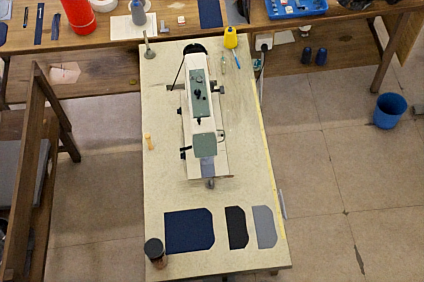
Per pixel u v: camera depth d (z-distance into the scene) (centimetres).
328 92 318.3
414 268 255.5
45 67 299.7
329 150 294.6
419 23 261.8
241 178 202.6
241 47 242.3
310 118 307.8
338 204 275.5
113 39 248.5
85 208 280.7
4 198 231.1
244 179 202.3
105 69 297.2
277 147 297.2
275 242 187.2
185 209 196.1
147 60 240.2
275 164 290.9
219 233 190.0
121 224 274.3
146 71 236.4
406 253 259.7
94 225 274.8
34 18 258.2
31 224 228.3
